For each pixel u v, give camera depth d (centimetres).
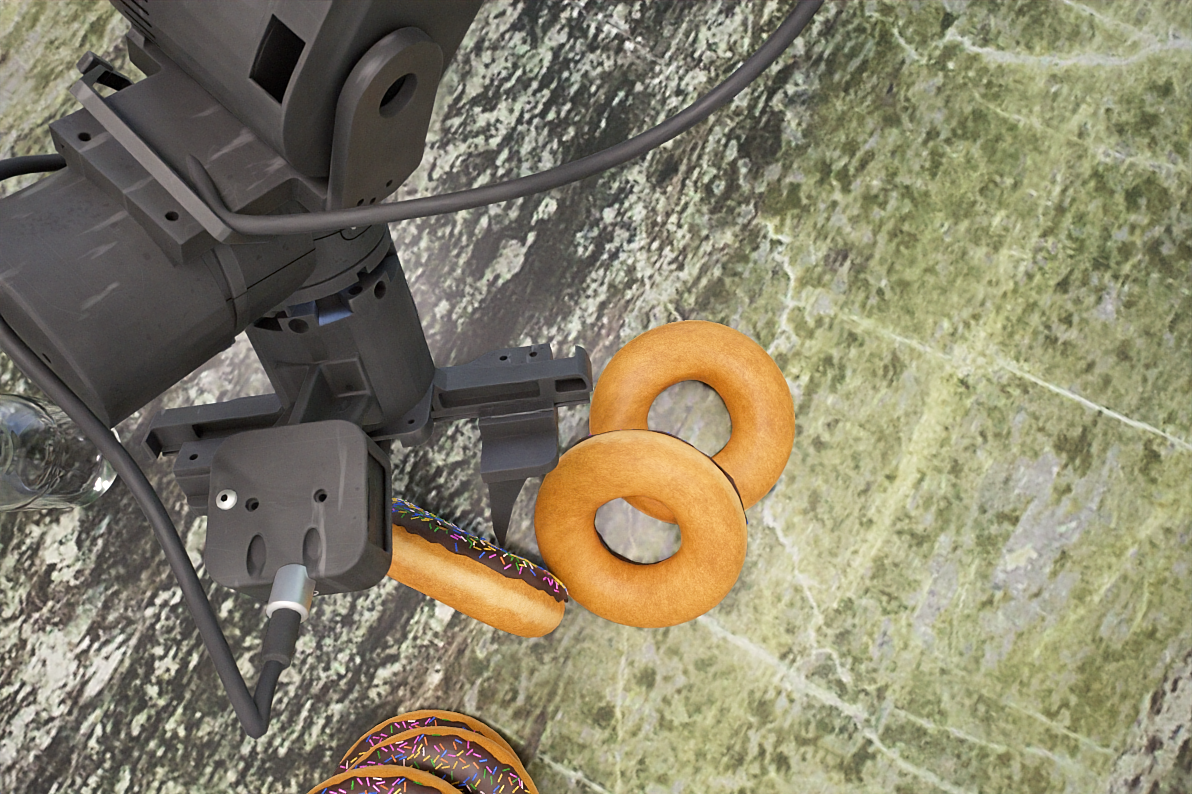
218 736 45.7
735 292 47.7
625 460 40.2
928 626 46.2
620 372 44.1
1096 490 46.8
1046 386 47.2
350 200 23.4
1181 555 46.5
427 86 22.3
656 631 46.1
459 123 48.5
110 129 21.3
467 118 48.6
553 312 47.6
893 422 47.1
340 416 28.2
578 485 41.2
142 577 46.4
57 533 46.6
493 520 37.8
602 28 49.0
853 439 47.0
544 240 48.0
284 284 25.9
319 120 20.8
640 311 47.6
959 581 46.4
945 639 46.1
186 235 21.5
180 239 21.4
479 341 47.5
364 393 29.8
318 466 25.7
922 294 47.7
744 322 47.6
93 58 23.5
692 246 47.9
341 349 28.9
